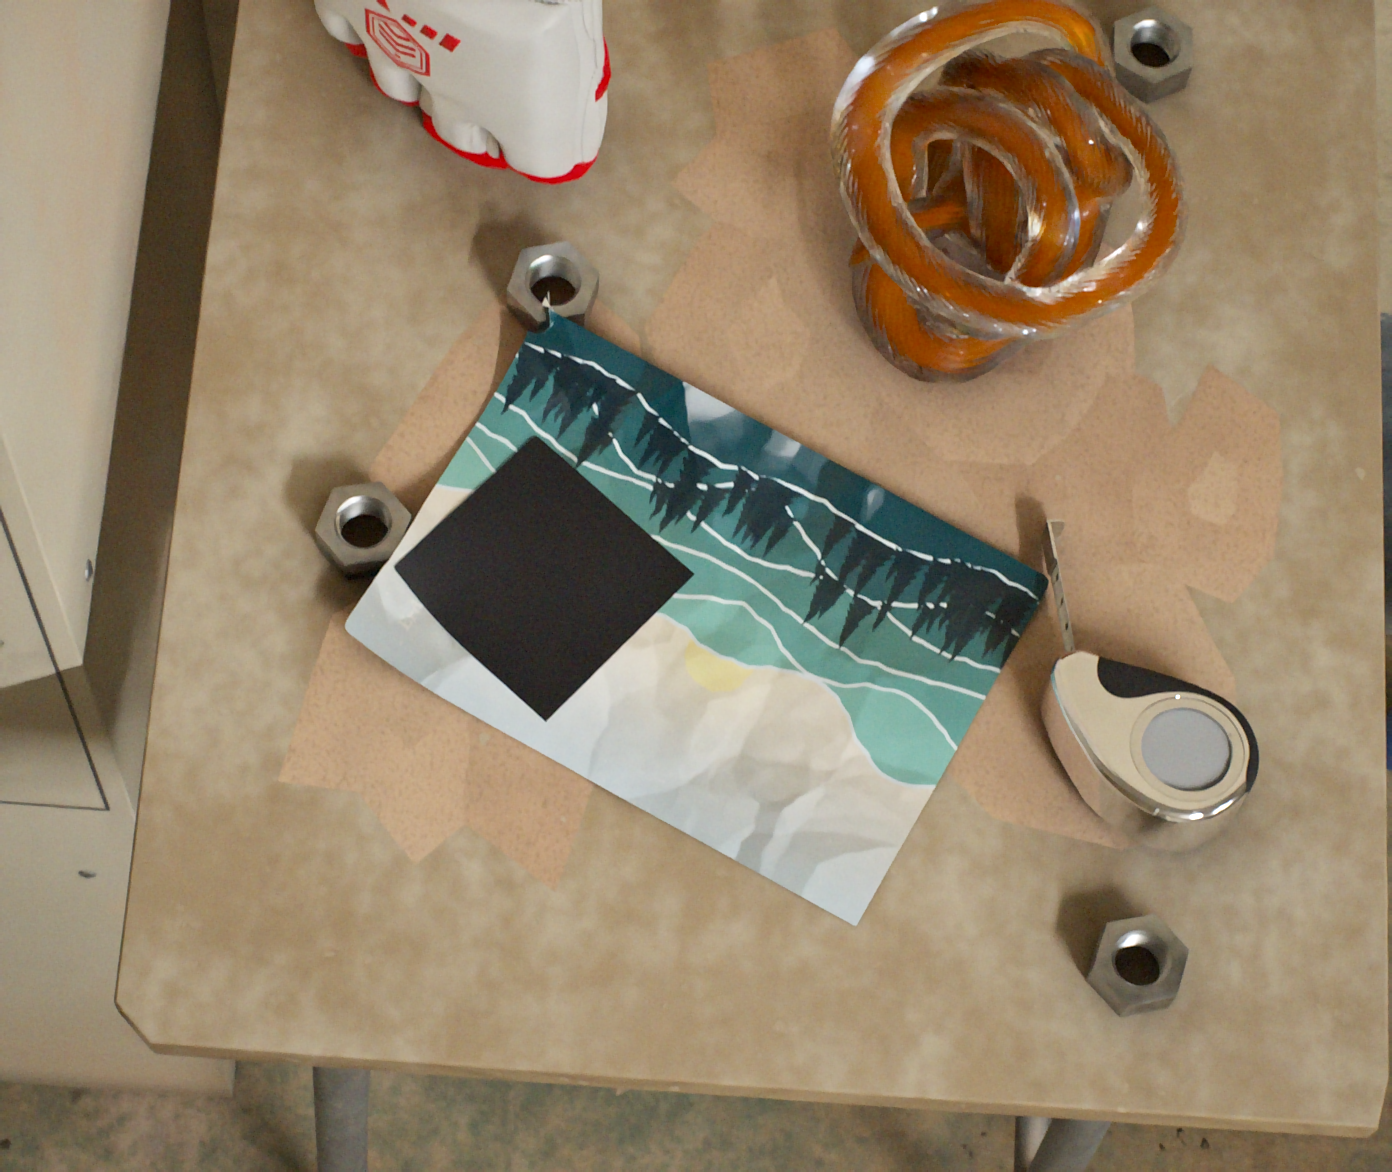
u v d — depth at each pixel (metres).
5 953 1.669
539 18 1.184
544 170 1.273
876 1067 1.192
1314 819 1.232
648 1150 1.946
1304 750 1.241
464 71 1.220
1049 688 1.219
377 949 1.199
